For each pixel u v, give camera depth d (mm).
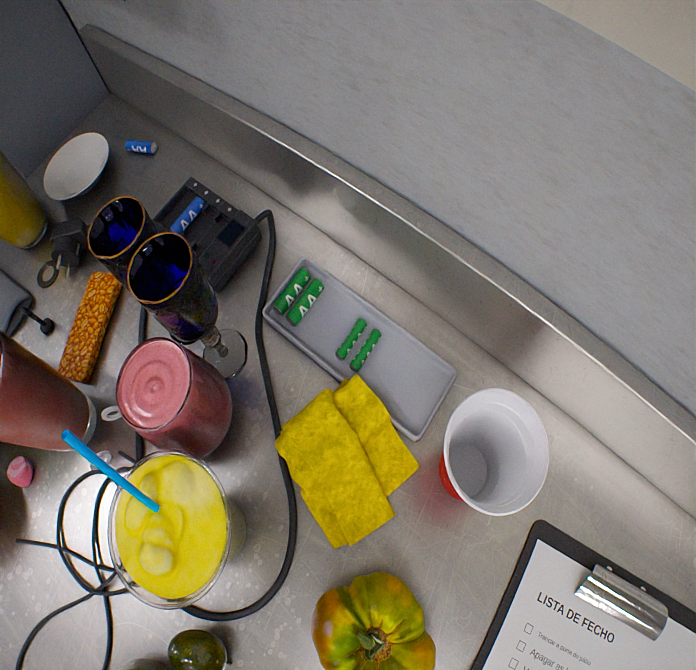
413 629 290
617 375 301
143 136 531
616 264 255
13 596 341
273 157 410
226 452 389
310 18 271
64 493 375
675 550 343
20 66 488
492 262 334
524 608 333
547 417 393
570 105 200
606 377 308
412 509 369
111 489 377
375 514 363
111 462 386
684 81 152
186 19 356
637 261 240
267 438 393
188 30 369
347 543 361
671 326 254
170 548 252
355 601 295
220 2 311
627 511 359
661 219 207
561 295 316
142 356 314
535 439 289
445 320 428
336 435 365
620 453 371
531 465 290
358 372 409
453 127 269
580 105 196
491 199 296
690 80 150
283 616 341
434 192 333
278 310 418
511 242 314
